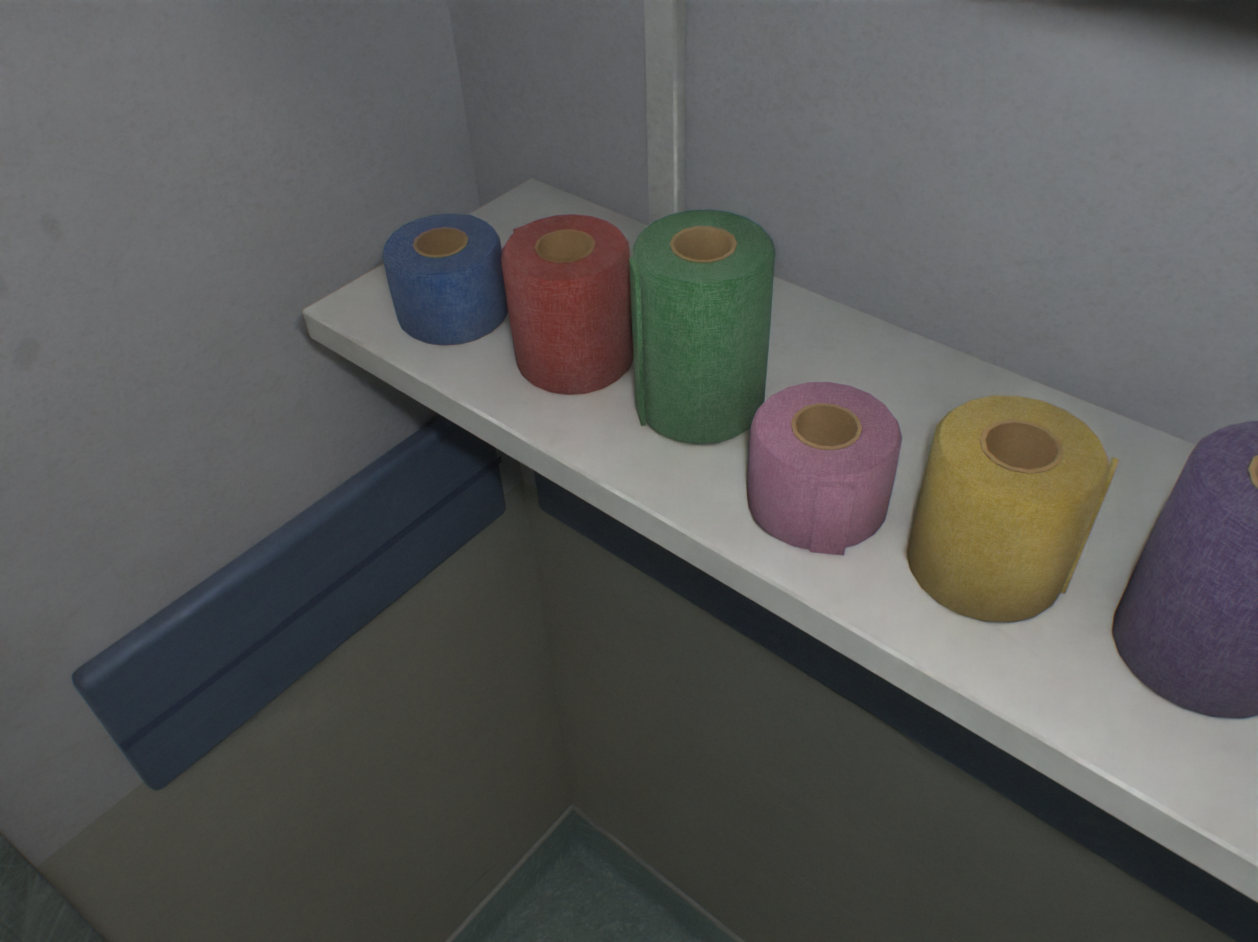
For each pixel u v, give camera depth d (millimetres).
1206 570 369
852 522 464
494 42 713
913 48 516
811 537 468
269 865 1002
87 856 812
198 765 863
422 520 914
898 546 480
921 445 528
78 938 828
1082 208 506
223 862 945
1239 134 444
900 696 793
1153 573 397
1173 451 517
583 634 1163
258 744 910
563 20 659
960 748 780
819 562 475
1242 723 408
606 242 539
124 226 612
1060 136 493
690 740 1134
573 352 544
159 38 581
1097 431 530
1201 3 426
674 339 488
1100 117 476
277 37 635
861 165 574
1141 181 480
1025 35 478
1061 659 432
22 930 778
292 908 1066
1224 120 444
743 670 972
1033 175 512
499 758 1277
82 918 822
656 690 1120
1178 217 479
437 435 883
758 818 1132
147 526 718
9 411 608
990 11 482
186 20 589
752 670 961
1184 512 373
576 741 1366
